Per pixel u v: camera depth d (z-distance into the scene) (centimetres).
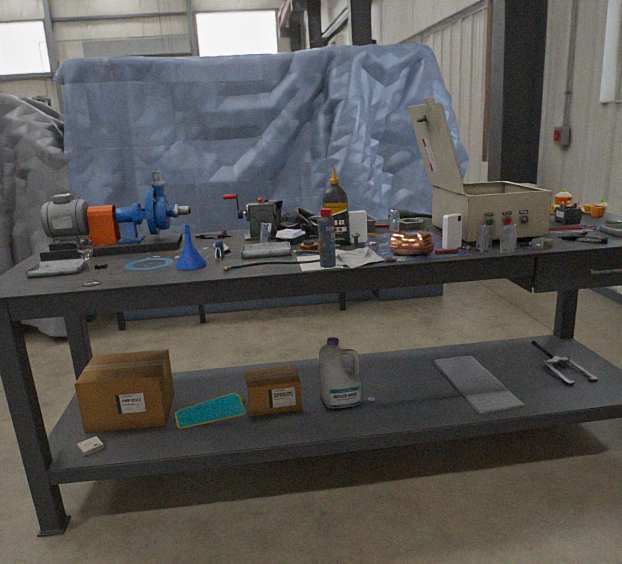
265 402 200.1
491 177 471.1
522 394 205.5
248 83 324.6
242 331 353.8
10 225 336.5
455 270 169.9
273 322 366.8
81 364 227.8
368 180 342.3
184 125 329.7
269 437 186.7
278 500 192.5
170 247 197.7
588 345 303.9
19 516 190.2
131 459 178.0
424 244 167.5
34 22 1897.7
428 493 191.7
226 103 326.5
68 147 321.2
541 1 423.0
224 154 337.7
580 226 201.3
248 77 323.3
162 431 193.9
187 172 335.0
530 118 454.9
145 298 160.5
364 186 340.7
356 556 165.4
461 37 588.6
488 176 476.7
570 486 190.3
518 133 457.6
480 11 538.2
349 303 396.5
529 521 175.2
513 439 220.4
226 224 349.7
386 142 360.4
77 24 1920.2
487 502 185.2
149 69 316.9
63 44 1933.6
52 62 1923.9
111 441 189.1
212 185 338.3
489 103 436.8
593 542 164.5
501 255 166.5
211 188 339.0
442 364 232.1
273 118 332.2
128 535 179.0
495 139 455.5
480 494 189.4
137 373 194.8
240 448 181.2
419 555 164.3
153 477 208.9
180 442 186.5
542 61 430.6
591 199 390.3
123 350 333.2
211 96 324.3
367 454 216.4
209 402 212.3
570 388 207.6
